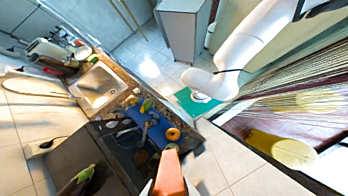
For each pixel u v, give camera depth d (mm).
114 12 1579
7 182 286
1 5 800
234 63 243
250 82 1260
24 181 306
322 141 1002
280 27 190
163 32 1112
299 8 155
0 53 679
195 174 290
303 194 119
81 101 734
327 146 969
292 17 173
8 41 851
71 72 802
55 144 410
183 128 509
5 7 817
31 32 1002
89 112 685
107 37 1816
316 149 1000
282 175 149
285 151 760
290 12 166
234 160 240
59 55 816
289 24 630
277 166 225
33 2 873
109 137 344
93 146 316
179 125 517
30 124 443
